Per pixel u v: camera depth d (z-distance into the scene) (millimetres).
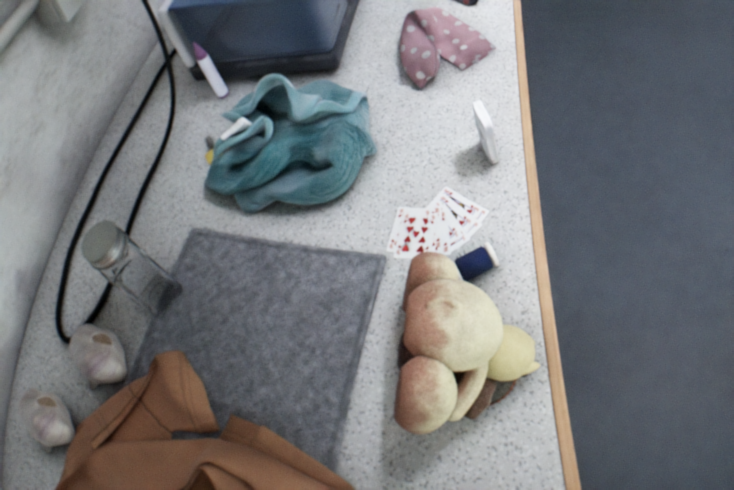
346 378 377
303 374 372
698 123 1798
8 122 364
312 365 380
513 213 529
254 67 624
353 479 316
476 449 351
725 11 2309
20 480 191
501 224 518
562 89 1887
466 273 454
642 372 1158
